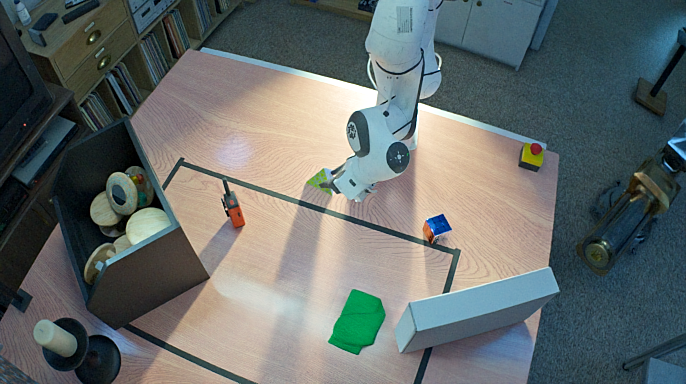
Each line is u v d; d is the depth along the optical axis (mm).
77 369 1014
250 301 1163
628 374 1696
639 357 1612
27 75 1410
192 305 1150
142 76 2370
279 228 1284
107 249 1036
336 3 2948
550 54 2864
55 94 1674
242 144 1446
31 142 1538
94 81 1947
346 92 1581
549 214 1326
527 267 1228
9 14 1700
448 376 1062
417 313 925
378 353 1096
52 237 1238
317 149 1440
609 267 1654
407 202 1340
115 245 1119
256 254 1238
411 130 1107
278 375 1059
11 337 1052
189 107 1532
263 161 1410
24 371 1003
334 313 1152
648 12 3351
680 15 3399
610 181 2288
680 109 2659
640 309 1870
